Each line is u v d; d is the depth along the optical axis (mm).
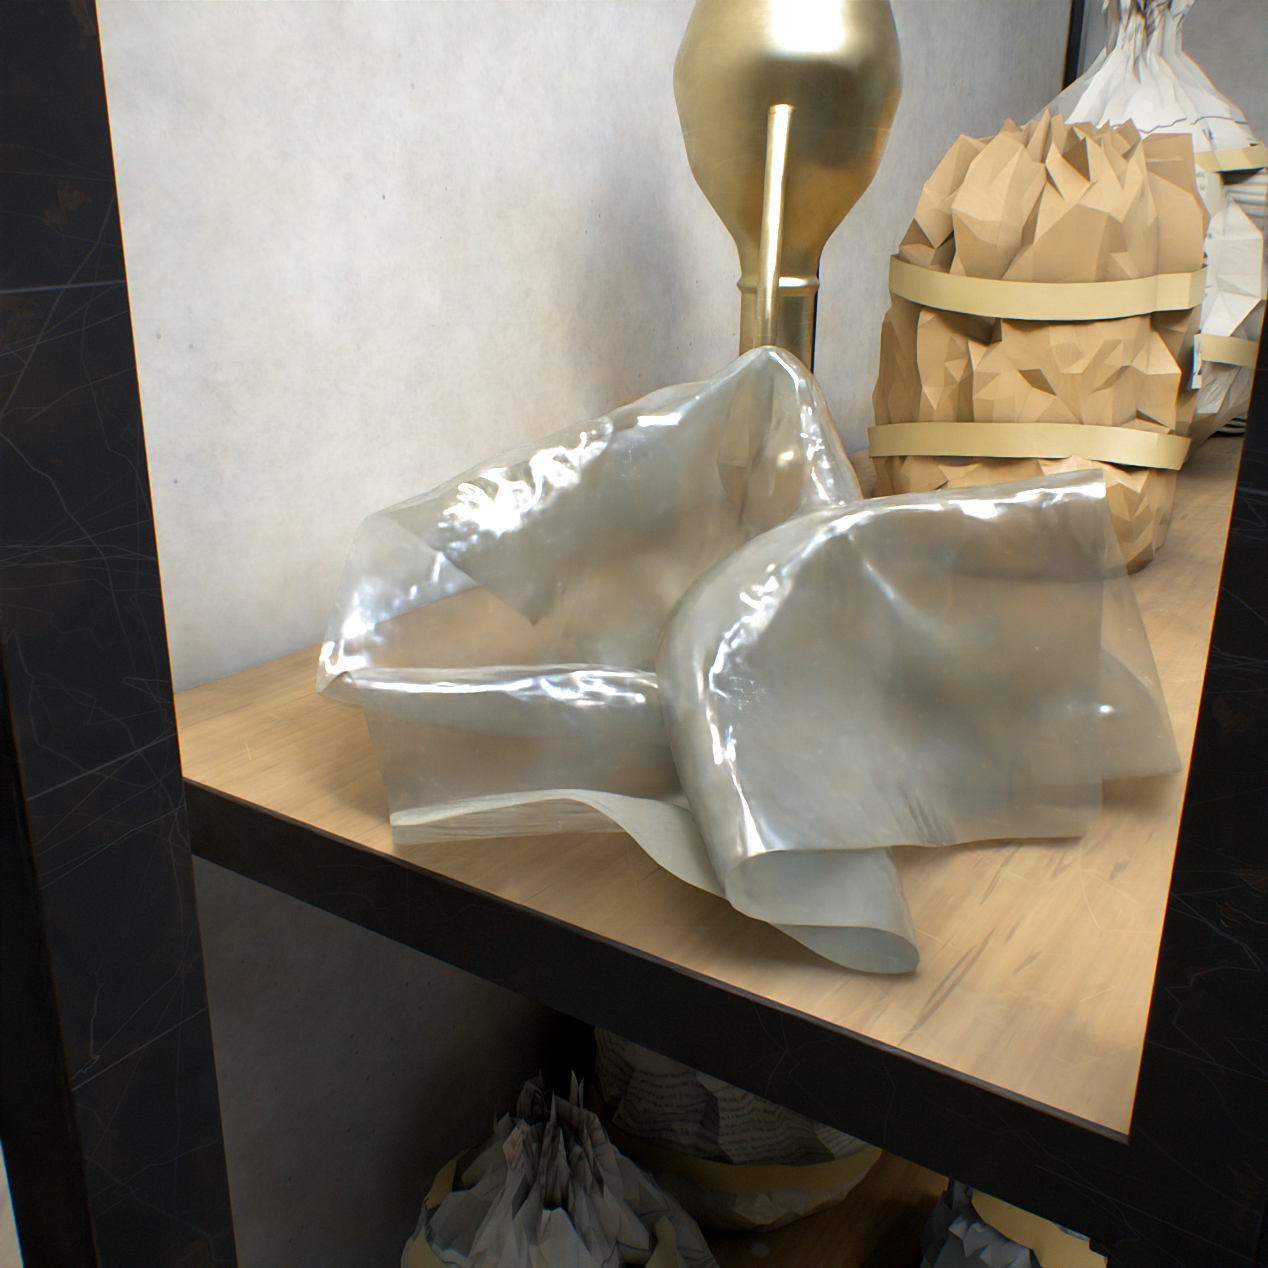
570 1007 334
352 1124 640
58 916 213
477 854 372
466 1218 558
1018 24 1142
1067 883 359
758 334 506
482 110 583
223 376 490
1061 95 885
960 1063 283
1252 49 1239
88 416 200
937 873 364
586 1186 548
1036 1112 263
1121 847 379
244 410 501
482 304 608
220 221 476
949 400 641
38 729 203
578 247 662
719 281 788
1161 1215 253
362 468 561
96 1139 228
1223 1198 245
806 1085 296
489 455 633
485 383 620
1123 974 316
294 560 538
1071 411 622
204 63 458
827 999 305
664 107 704
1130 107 829
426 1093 688
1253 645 216
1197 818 229
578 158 648
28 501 195
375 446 565
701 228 759
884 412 693
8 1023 229
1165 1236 254
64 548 201
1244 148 821
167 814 228
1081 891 355
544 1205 546
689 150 563
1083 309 604
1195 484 889
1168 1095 246
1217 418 878
